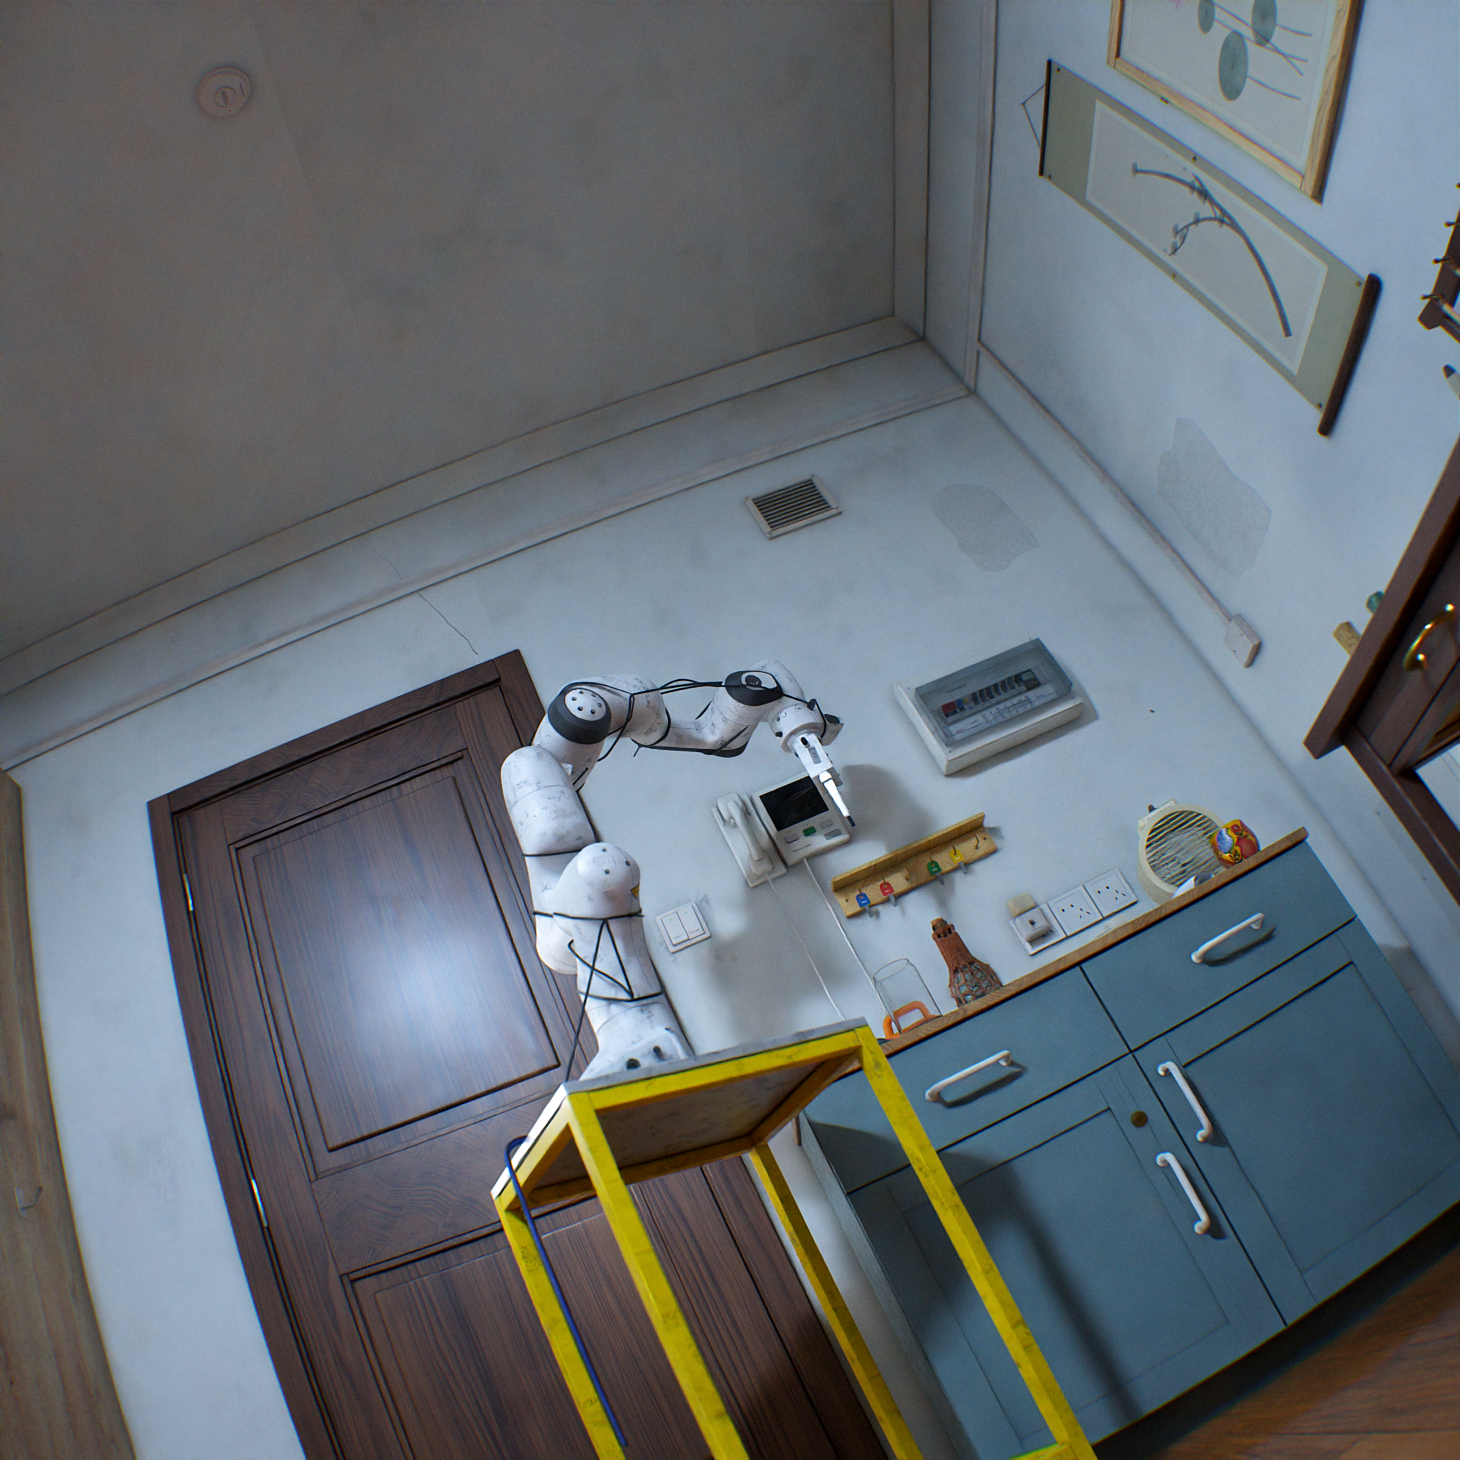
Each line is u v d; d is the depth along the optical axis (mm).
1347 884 2161
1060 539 2738
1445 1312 1114
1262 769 2333
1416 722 1175
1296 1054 1653
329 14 1894
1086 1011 1736
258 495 2789
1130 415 2393
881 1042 1808
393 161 2235
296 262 2329
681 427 3070
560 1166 1476
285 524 2901
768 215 2747
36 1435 1433
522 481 3008
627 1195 1198
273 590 2882
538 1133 1338
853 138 2640
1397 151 1335
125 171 1960
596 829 2404
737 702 2097
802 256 2894
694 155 2525
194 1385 1780
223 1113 2087
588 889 1583
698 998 2178
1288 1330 1455
